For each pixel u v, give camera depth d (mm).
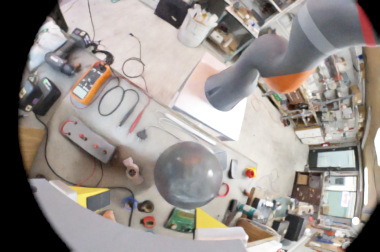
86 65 327
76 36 256
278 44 285
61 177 209
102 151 304
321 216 2180
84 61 322
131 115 417
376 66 598
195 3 1295
